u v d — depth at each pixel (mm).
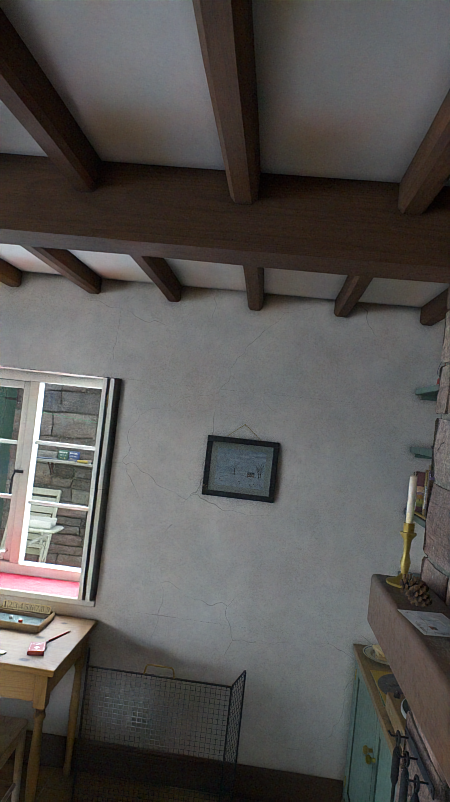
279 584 2770
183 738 2774
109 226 1483
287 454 2791
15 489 3170
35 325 2915
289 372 2809
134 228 1479
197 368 2846
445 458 1548
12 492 3170
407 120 1144
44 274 2924
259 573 2778
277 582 2771
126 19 936
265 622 2769
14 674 2293
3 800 2245
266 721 2745
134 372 2868
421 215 1420
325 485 2769
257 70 1034
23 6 932
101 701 2813
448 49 923
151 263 2193
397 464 2747
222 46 842
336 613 2741
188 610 2797
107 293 2898
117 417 2864
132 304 2883
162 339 2865
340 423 2776
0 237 1605
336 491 2765
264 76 1050
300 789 2705
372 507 2750
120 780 2759
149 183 1481
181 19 921
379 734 2124
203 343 2846
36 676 2275
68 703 2823
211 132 1279
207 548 2801
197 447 2825
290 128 1224
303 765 2725
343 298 2435
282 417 2798
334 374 2790
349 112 1138
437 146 1095
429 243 1415
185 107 1186
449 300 1664
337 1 846
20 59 1021
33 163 1504
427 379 2752
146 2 892
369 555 2740
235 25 798
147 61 1043
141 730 2787
